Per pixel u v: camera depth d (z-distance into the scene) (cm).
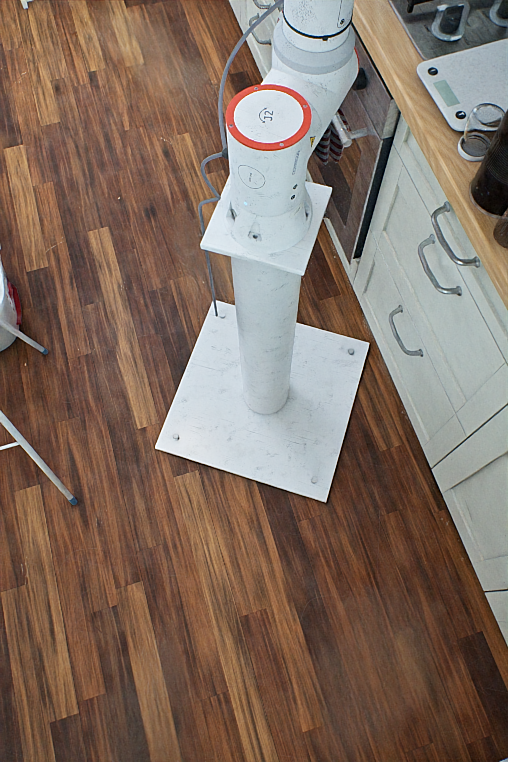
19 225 204.4
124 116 222.7
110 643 153.9
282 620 155.4
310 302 191.3
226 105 224.0
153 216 205.1
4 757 144.6
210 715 147.4
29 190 210.1
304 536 163.4
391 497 167.2
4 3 247.3
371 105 122.3
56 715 147.8
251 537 163.6
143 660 152.3
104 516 166.3
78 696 149.4
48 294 193.9
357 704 147.8
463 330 118.6
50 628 155.5
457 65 104.4
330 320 188.7
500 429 113.7
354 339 184.6
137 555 162.2
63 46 237.2
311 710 147.4
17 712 148.2
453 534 163.1
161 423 176.5
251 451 171.4
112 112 223.5
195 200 207.4
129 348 186.0
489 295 105.1
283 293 109.9
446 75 103.5
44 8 245.8
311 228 96.7
